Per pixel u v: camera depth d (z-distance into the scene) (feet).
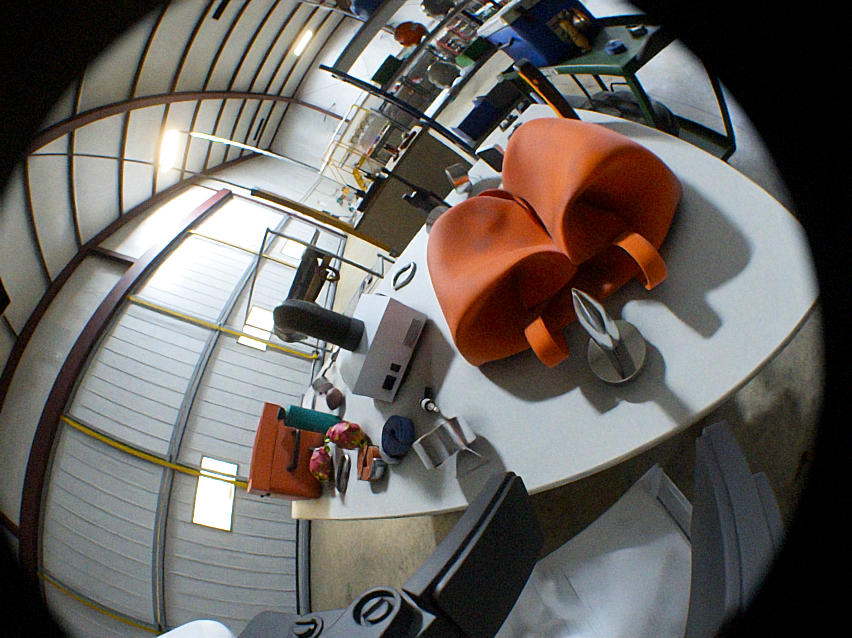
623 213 0.606
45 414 4.251
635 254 0.482
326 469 2.492
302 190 31.935
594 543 0.683
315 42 16.644
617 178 0.523
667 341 0.498
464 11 1.934
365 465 1.849
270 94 20.817
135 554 5.463
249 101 18.375
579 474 0.666
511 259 0.852
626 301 0.651
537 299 0.931
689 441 1.574
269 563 9.545
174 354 12.101
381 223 6.464
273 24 8.096
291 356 17.283
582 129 0.496
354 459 2.182
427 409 1.433
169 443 9.571
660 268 0.436
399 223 6.490
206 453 10.834
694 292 0.412
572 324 0.846
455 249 1.234
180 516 8.224
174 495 8.589
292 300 1.693
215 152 20.612
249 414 13.498
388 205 6.025
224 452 11.494
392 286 2.485
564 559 0.758
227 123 18.247
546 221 0.973
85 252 8.577
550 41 0.994
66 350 6.678
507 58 7.454
